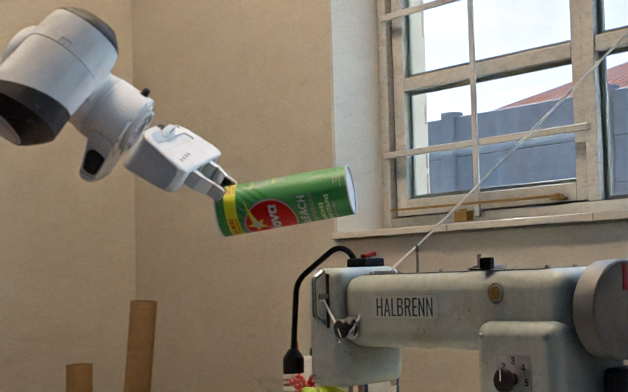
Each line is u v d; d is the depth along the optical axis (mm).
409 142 2109
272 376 2171
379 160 2129
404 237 1912
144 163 1424
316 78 2097
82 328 2456
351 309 1441
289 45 2159
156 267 2487
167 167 1421
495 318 1261
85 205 2481
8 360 2345
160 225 2480
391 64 2136
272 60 2198
